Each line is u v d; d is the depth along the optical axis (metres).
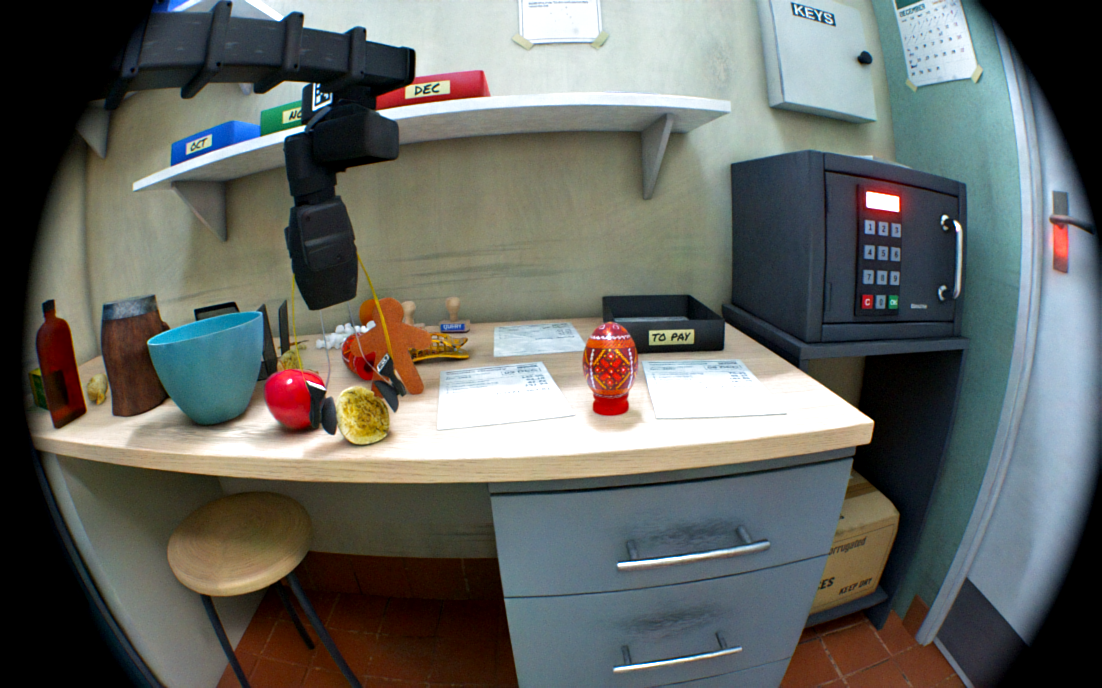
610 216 0.993
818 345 0.715
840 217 0.672
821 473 0.520
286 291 0.988
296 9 0.798
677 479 0.506
